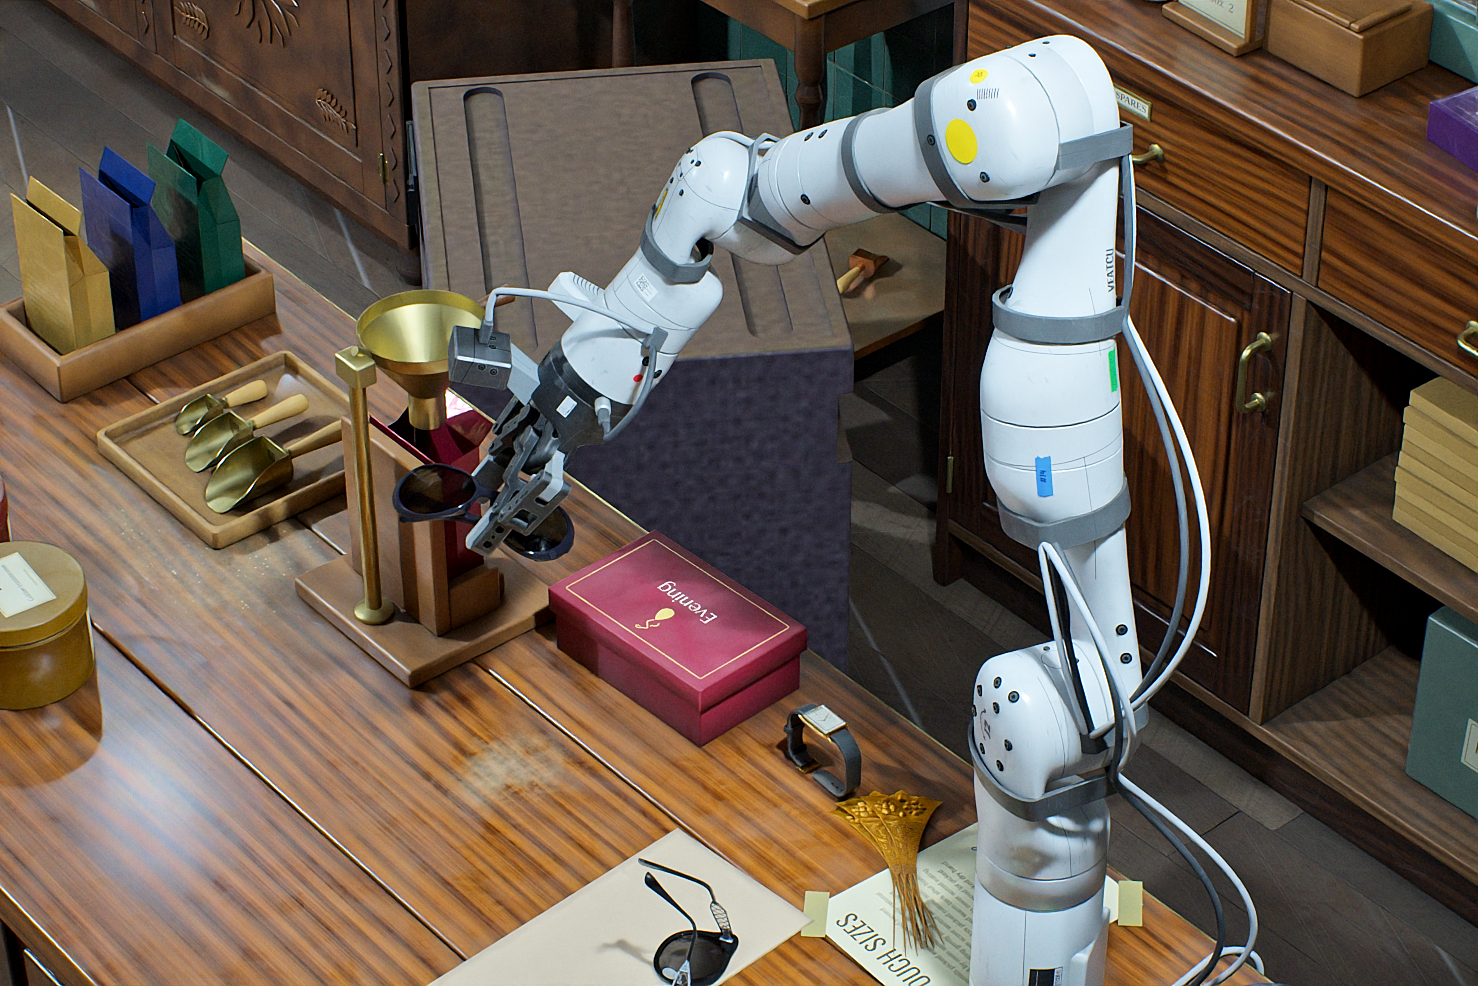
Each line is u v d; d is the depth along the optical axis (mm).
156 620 2952
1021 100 2187
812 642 3989
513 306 3844
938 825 2747
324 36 4989
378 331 2849
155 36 5406
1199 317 3925
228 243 3281
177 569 3010
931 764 2807
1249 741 4190
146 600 2975
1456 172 3600
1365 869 4074
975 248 4190
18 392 3229
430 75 4904
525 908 2668
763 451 3828
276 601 2975
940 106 2221
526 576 2975
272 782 2785
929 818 2754
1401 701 4152
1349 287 3710
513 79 4234
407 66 4868
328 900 2673
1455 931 3986
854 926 2653
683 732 2833
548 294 2499
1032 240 2299
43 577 2863
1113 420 2304
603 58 5112
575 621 2878
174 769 2796
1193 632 2256
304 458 3132
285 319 3328
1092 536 2318
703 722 2811
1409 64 3756
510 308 3841
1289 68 3775
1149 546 4154
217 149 3238
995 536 4383
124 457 3109
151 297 3251
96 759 2805
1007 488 2317
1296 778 4146
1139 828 4135
